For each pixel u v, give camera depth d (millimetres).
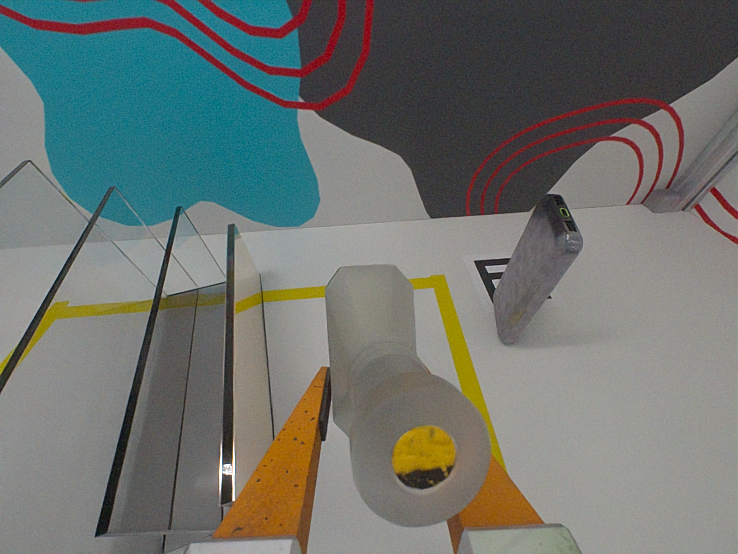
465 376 275
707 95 341
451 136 353
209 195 386
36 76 277
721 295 332
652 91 332
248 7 253
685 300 329
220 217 414
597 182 421
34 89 285
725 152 371
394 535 201
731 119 362
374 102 318
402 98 317
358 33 272
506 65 301
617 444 234
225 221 420
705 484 215
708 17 285
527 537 75
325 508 212
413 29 273
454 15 268
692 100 344
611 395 260
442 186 405
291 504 85
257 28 264
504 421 248
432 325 315
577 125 355
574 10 272
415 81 306
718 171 394
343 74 296
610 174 412
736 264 364
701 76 324
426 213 438
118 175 356
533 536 75
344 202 412
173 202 390
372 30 271
